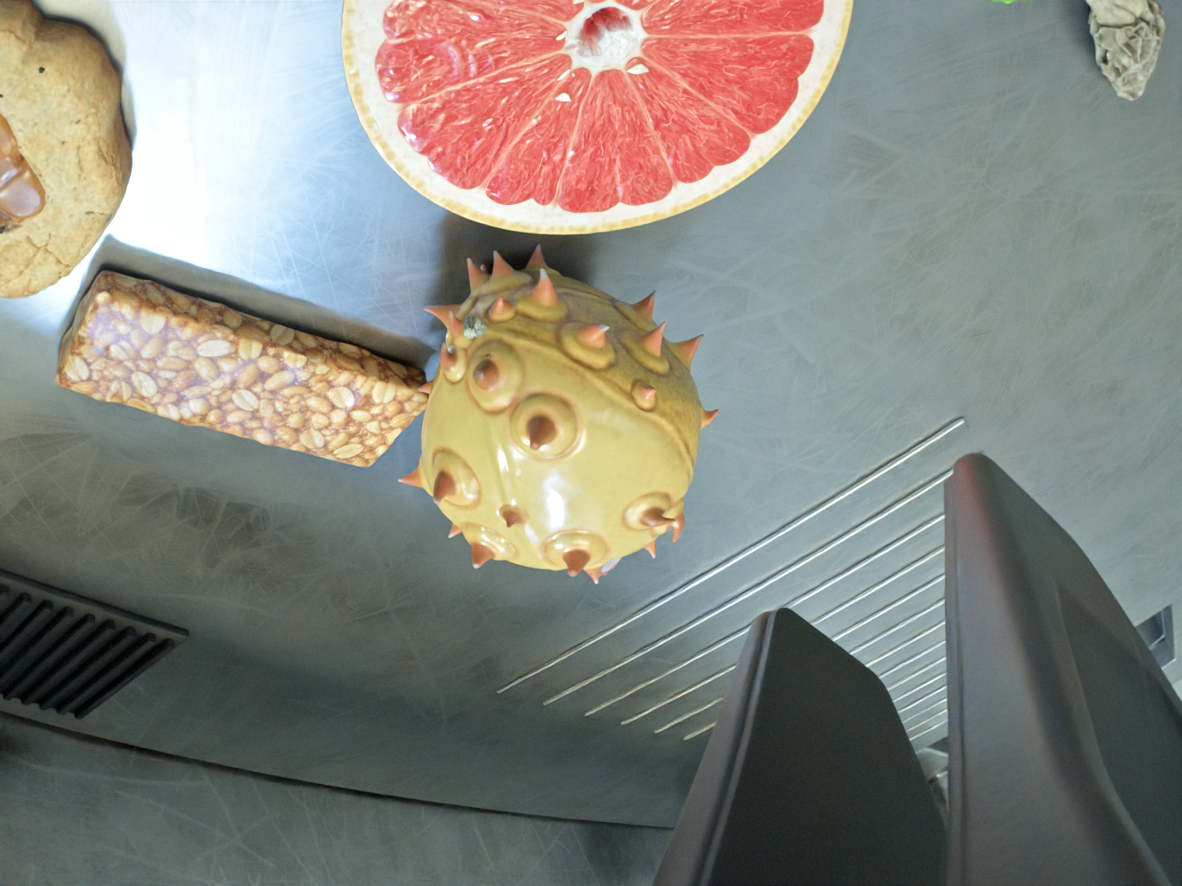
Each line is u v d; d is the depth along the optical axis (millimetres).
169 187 251
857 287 355
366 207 275
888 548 544
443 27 182
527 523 283
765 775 59
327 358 304
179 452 338
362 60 184
